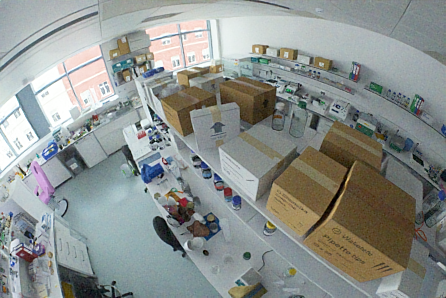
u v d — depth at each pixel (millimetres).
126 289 1358
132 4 737
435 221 286
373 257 241
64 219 1922
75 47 1409
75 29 666
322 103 2872
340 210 346
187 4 1240
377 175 401
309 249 471
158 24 2765
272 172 618
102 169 3214
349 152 608
